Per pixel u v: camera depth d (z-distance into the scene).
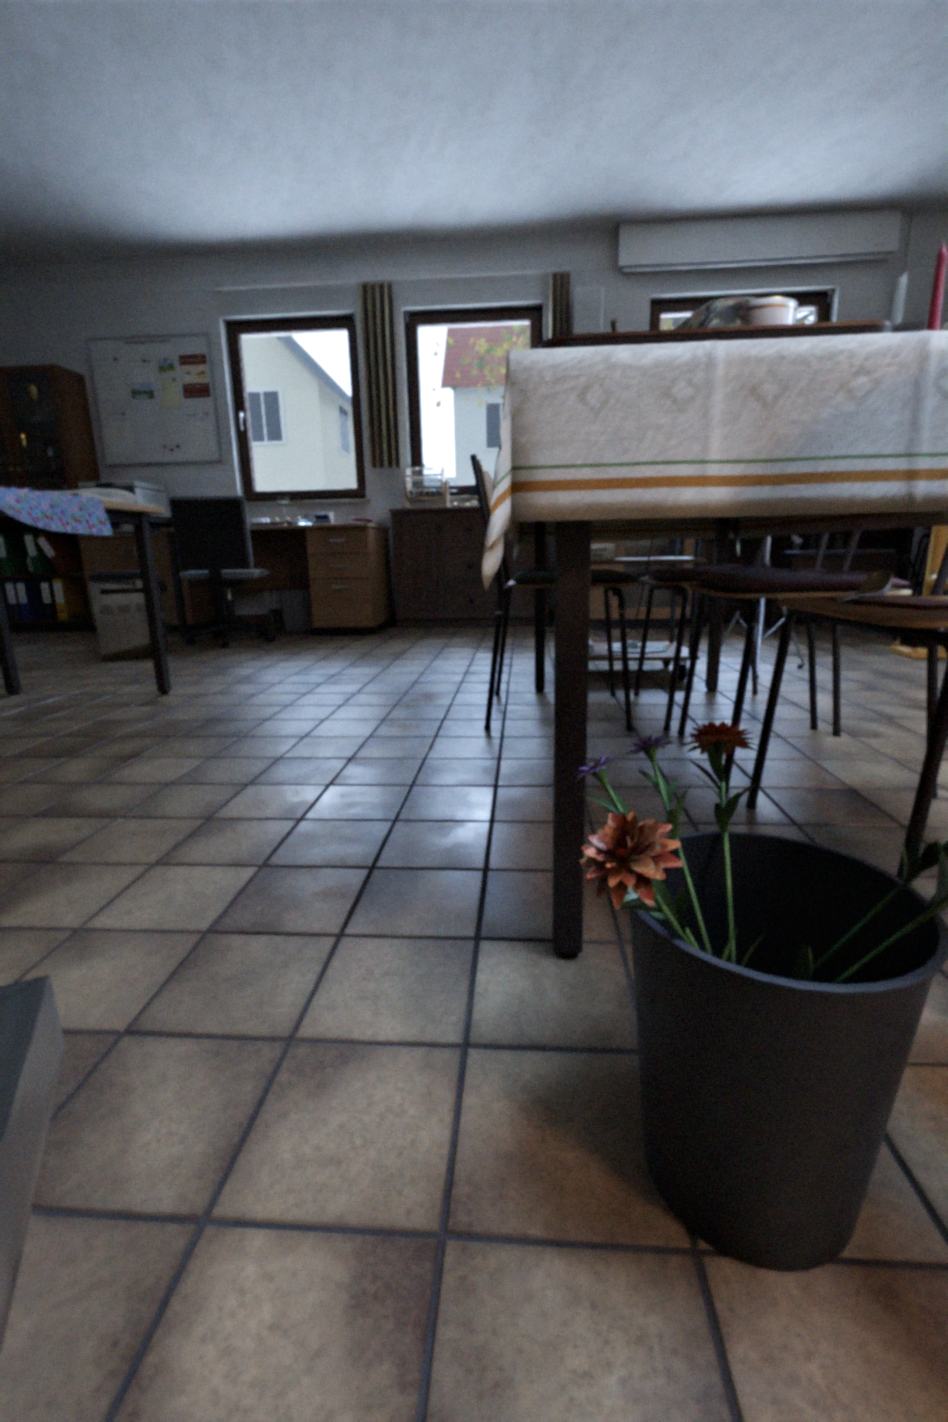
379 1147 0.594
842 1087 0.425
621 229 4.198
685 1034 0.463
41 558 4.834
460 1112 0.630
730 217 4.137
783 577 1.400
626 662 1.888
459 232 4.273
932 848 0.481
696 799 1.396
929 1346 0.438
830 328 0.648
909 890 0.505
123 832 1.291
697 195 3.885
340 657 3.424
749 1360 0.433
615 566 4.235
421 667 3.075
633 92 2.995
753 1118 0.446
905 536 4.209
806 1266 0.484
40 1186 0.564
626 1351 0.439
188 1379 0.429
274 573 4.829
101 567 4.616
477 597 4.563
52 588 4.888
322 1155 0.587
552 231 4.286
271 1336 0.452
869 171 3.672
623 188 3.792
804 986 0.398
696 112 3.142
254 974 0.843
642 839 0.407
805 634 3.920
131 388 4.760
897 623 0.844
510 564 4.498
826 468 0.627
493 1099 0.643
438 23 2.581
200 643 4.101
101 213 3.944
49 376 4.471
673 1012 0.469
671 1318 0.458
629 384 0.630
